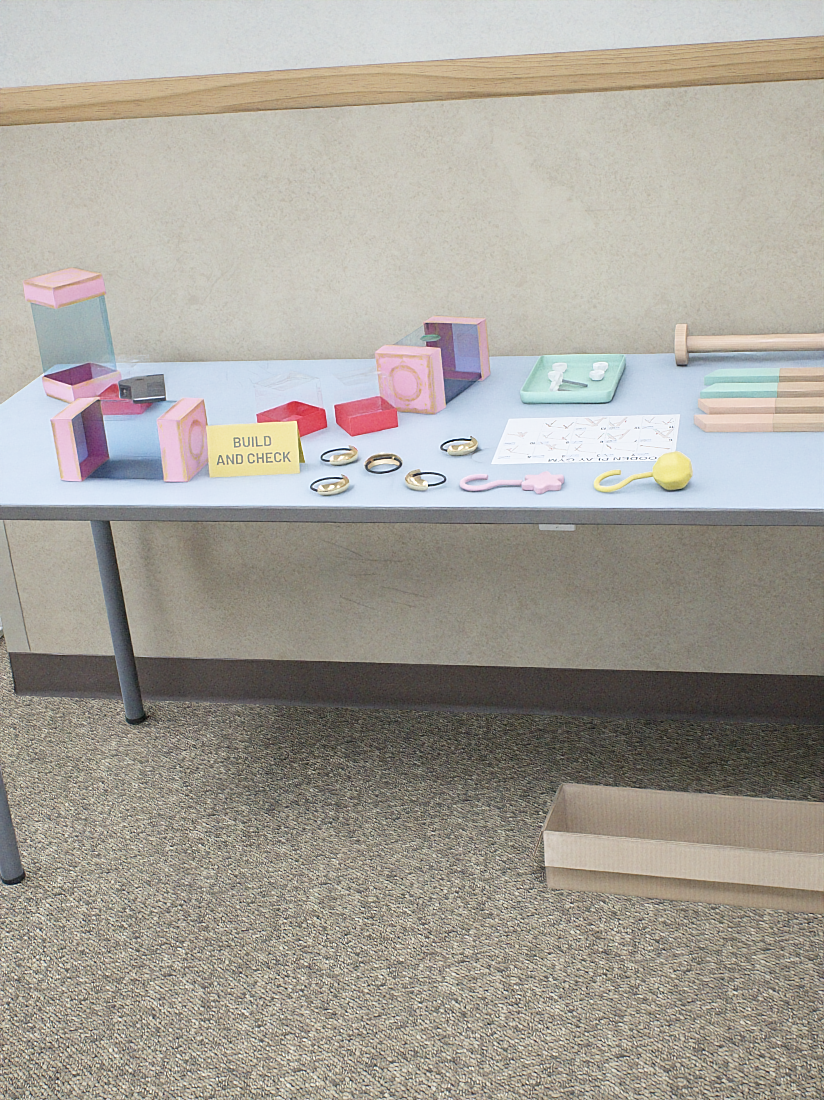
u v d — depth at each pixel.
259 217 3.011
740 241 2.828
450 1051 2.414
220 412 2.840
